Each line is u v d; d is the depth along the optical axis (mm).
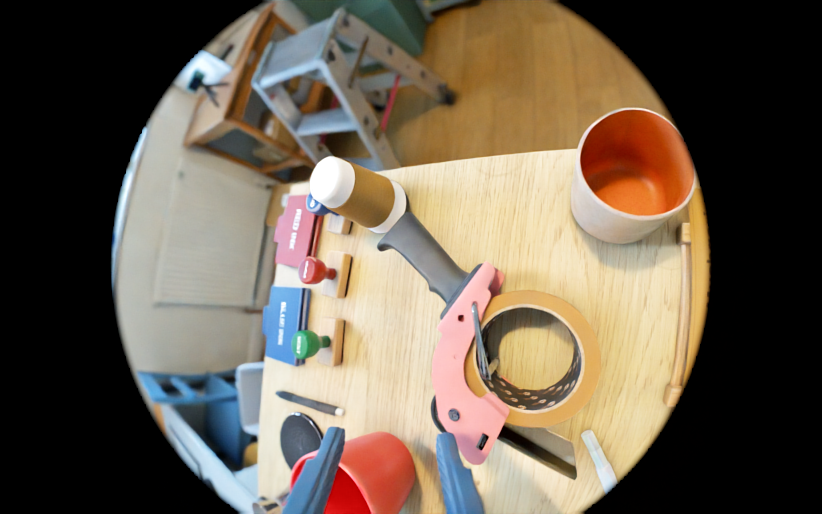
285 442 356
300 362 355
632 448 177
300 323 363
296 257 374
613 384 195
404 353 291
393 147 1500
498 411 182
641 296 195
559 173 239
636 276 199
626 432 183
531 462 215
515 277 247
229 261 1550
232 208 1541
